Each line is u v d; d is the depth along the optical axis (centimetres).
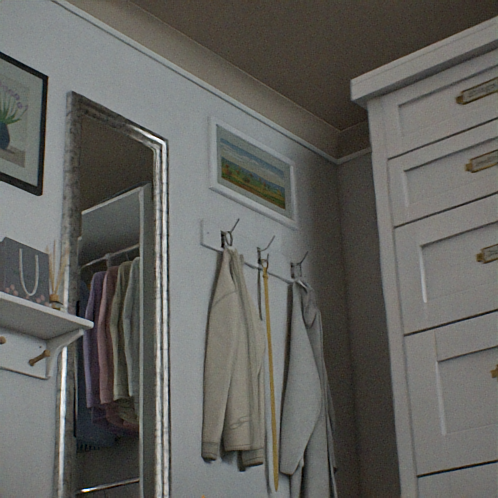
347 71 434.5
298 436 392.8
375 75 158.0
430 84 153.0
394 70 155.9
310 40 413.9
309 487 389.3
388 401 432.9
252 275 413.8
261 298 414.1
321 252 455.9
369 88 158.0
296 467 392.0
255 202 424.5
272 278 423.3
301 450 390.6
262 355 383.6
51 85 357.3
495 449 130.6
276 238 433.1
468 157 146.1
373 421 434.6
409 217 148.7
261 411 376.7
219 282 389.3
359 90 159.1
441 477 134.1
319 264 452.1
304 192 458.8
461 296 139.9
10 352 310.1
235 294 384.3
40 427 313.1
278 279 426.2
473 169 144.9
